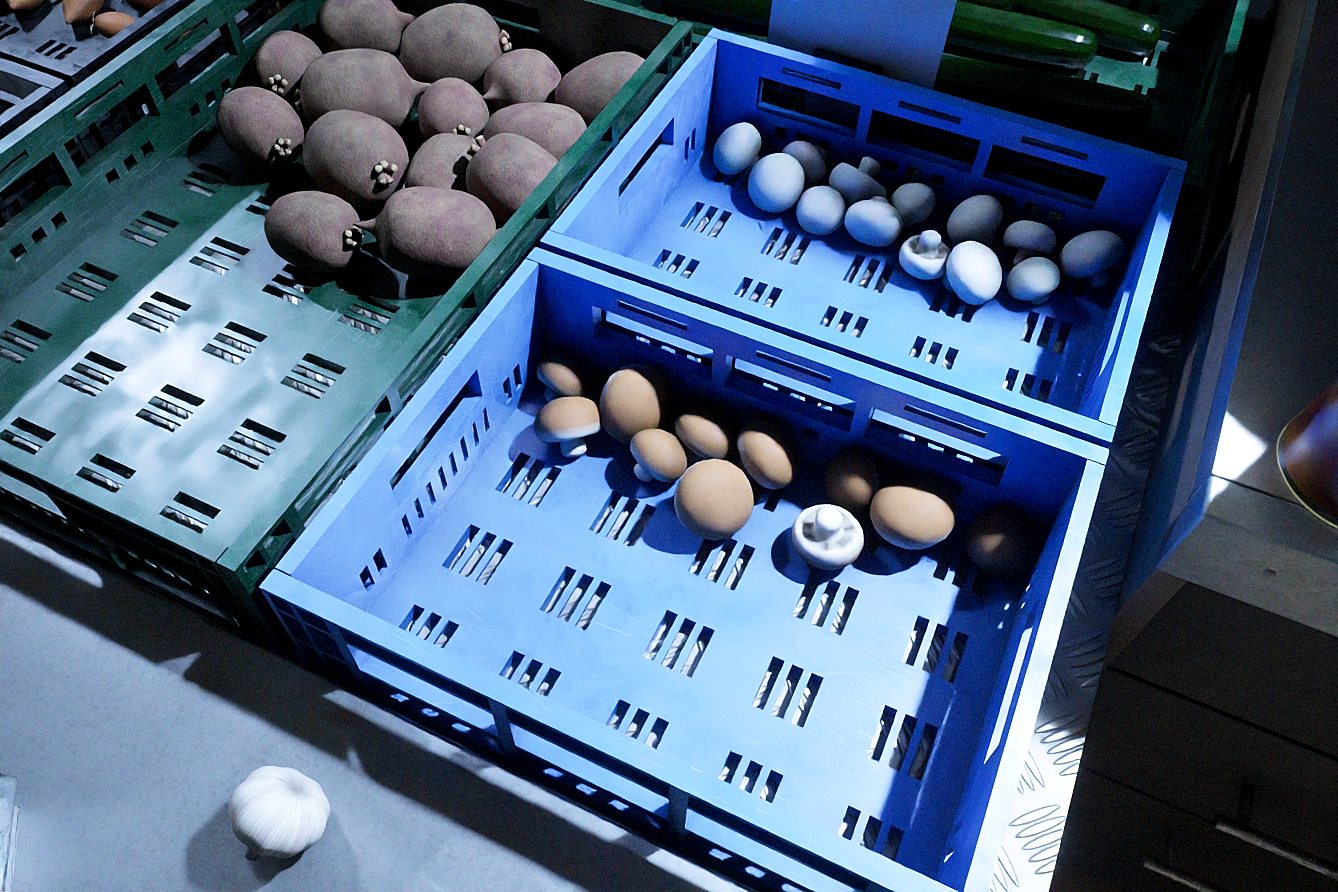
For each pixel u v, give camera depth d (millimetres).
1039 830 602
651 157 858
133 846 556
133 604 633
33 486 616
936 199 898
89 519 638
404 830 559
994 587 683
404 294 832
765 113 911
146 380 774
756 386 722
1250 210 764
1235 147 942
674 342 745
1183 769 863
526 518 708
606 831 558
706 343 696
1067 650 670
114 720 594
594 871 547
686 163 917
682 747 615
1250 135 889
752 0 1083
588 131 797
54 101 820
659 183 872
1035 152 826
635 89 831
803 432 722
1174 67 1108
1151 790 920
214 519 702
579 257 717
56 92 819
